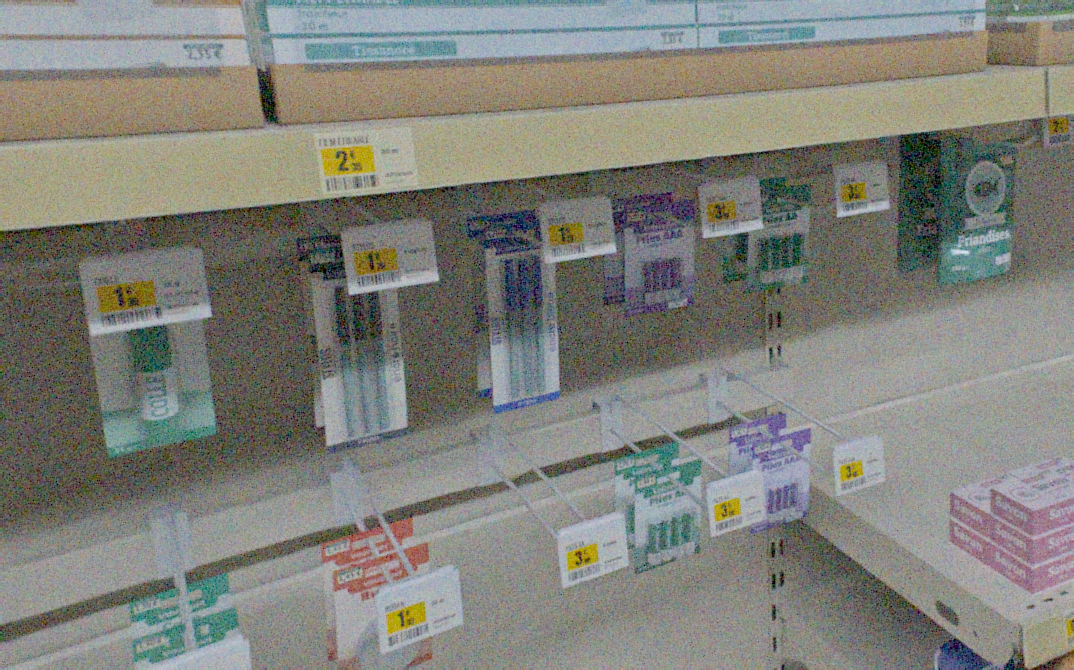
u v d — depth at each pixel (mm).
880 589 1568
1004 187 1280
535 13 757
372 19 700
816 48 886
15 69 609
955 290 1613
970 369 1665
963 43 969
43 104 615
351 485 1123
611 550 953
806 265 1198
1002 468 1461
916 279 1566
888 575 1306
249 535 1084
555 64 768
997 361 1693
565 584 933
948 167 1238
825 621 1493
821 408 1520
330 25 688
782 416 1284
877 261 1519
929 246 1331
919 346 1597
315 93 689
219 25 651
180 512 1046
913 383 1606
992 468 1461
